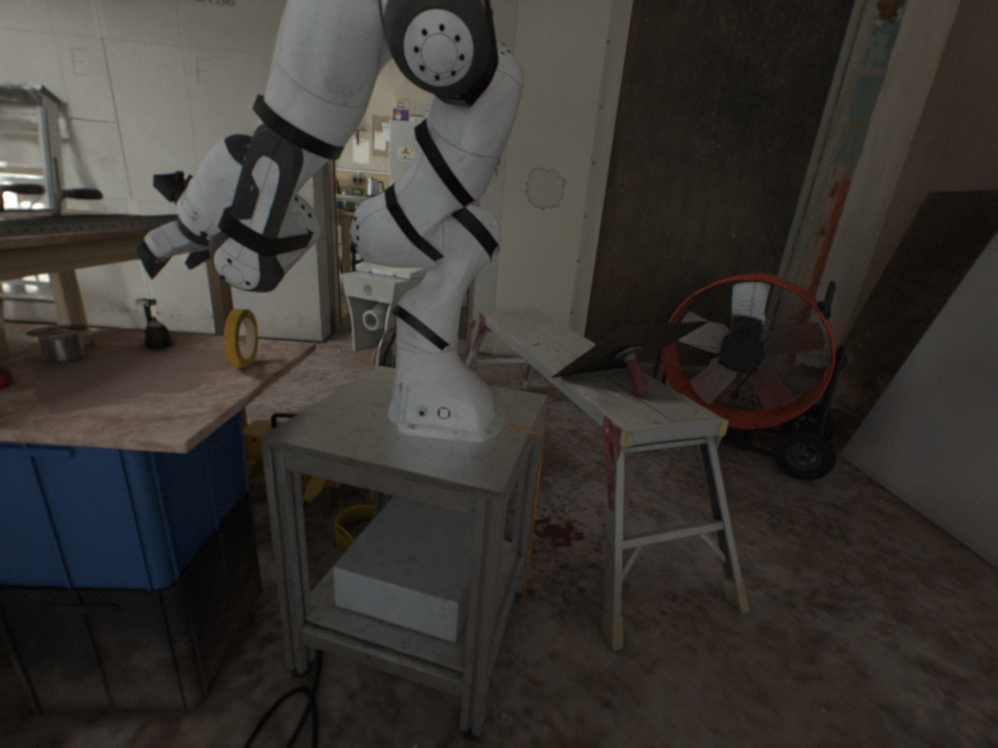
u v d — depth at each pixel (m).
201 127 2.553
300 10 0.464
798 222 2.815
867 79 2.544
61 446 0.661
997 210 2.148
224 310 1.504
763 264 2.912
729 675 1.021
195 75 2.468
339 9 0.457
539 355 1.560
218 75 2.471
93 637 0.789
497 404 0.952
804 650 1.097
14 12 2.357
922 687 1.031
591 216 2.760
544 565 1.291
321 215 2.834
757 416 2.083
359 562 0.916
